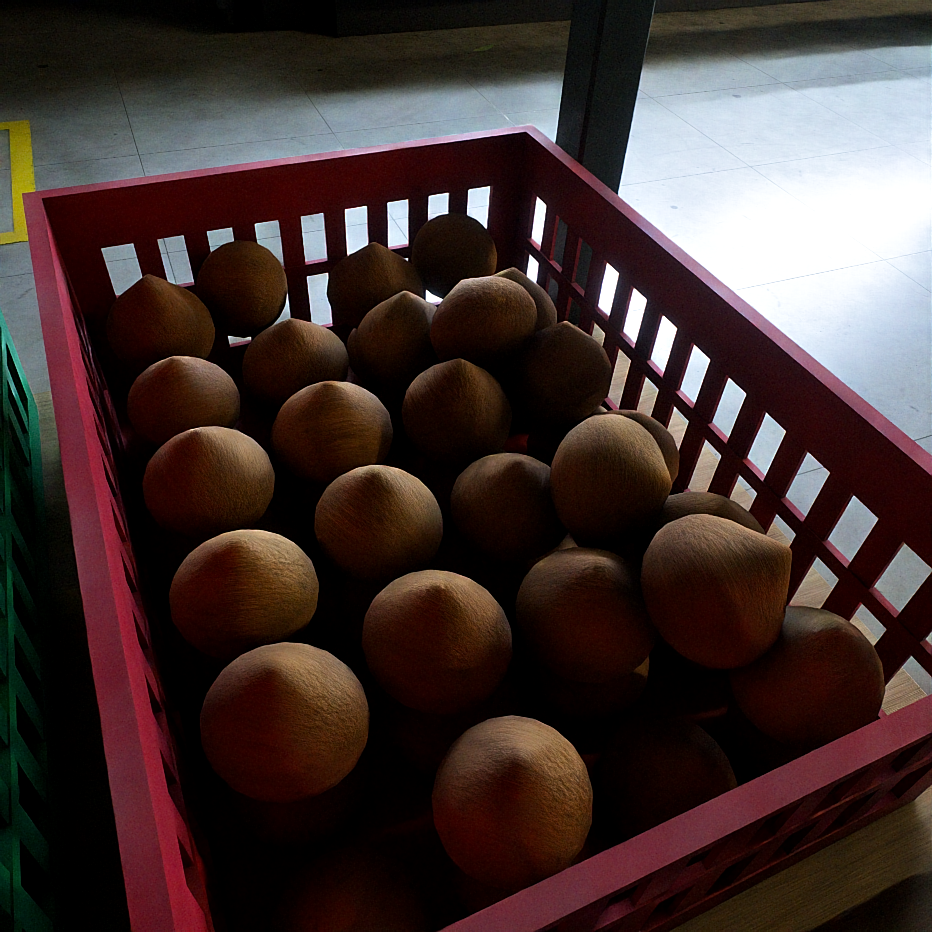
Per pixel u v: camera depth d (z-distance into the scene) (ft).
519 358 1.710
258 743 1.062
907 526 1.300
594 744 1.481
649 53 5.598
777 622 1.176
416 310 1.748
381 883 1.137
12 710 1.186
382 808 1.379
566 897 0.784
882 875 1.354
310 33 5.543
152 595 1.562
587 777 1.110
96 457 1.279
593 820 1.382
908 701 1.592
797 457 1.491
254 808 1.244
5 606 1.296
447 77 5.077
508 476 1.419
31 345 2.943
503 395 1.623
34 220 1.647
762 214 3.965
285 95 4.738
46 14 5.551
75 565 1.725
